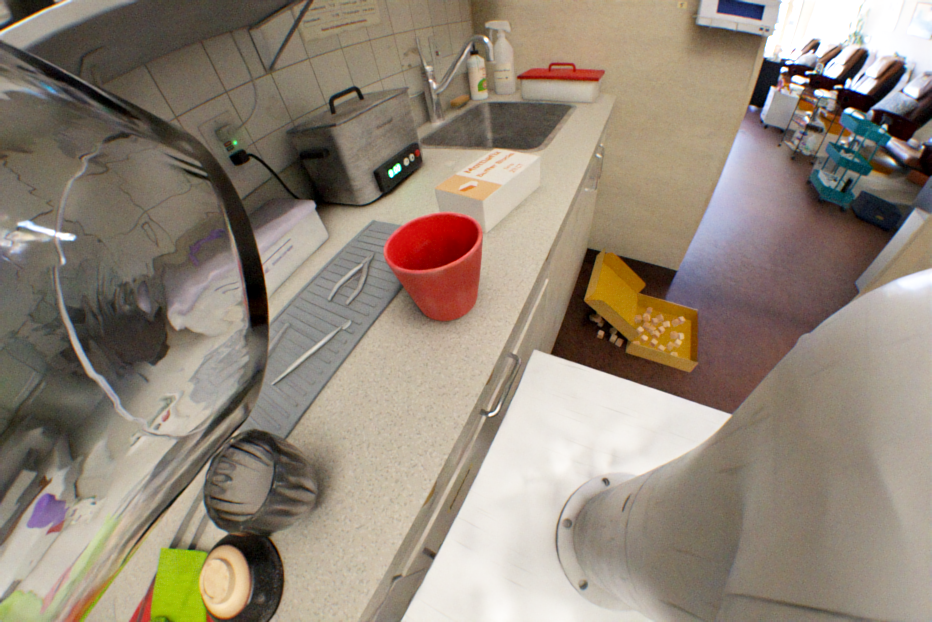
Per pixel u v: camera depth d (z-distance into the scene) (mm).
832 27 2847
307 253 489
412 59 768
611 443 286
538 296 604
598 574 163
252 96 449
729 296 1341
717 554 70
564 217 460
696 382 1108
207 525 234
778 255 1460
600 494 229
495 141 1089
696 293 1390
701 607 71
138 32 161
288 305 419
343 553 216
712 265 1491
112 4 99
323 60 541
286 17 429
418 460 261
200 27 249
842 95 2072
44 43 77
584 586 208
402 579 344
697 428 276
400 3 640
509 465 291
